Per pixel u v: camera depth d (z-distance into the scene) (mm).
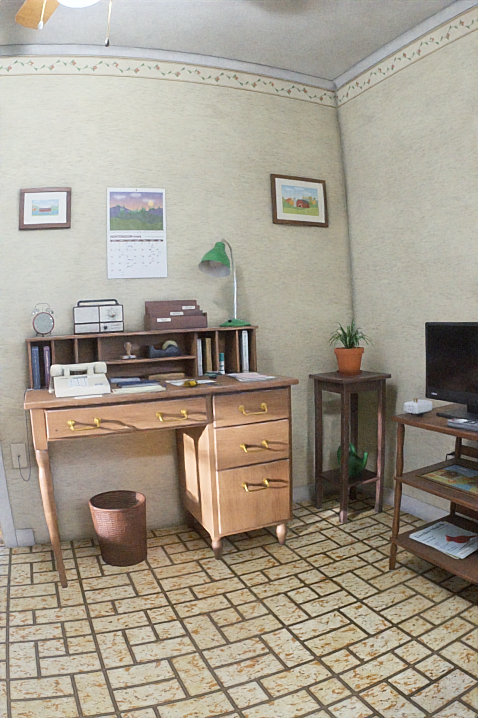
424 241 2063
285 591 1631
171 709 1002
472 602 1365
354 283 2600
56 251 2003
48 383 1890
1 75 1808
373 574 1690
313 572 1761
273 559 1900
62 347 2032
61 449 2056
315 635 1332
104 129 2042
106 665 1184
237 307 2359
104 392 1693
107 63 2011
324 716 948
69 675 1114
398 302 2277
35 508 2013
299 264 2484
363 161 2399
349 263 2611
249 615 1481
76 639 1307
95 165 2041
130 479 2190
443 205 1919
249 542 2081
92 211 2054
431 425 1479
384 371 2416
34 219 1939
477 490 1409
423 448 2162
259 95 2344
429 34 1755
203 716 976
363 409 2601
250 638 1342
